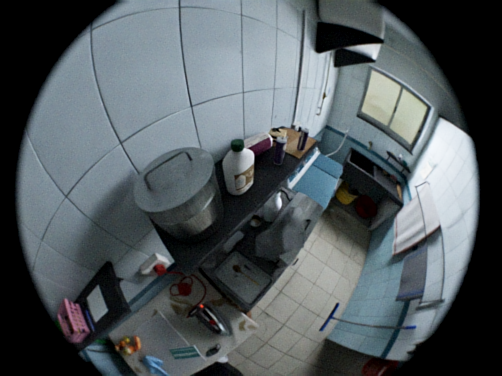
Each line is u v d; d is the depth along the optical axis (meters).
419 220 0.531
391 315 0.300
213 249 0.290
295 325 0.957
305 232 0.653
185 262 0.266
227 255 0.760
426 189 0.507
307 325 0.934
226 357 0.672
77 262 0.139
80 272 0.145
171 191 0.199
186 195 0.193
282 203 0.992
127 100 0.156
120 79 0.112
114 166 0.207
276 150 0.426
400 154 0.985
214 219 0.283
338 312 0.958
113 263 0.281
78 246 0.149
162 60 0.151
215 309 0.566
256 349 0.789
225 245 0.798
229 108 0.387
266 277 0.672
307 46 0.399
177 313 0.532
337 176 1.215
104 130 0.148
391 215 1.180
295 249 0.601
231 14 0.131
